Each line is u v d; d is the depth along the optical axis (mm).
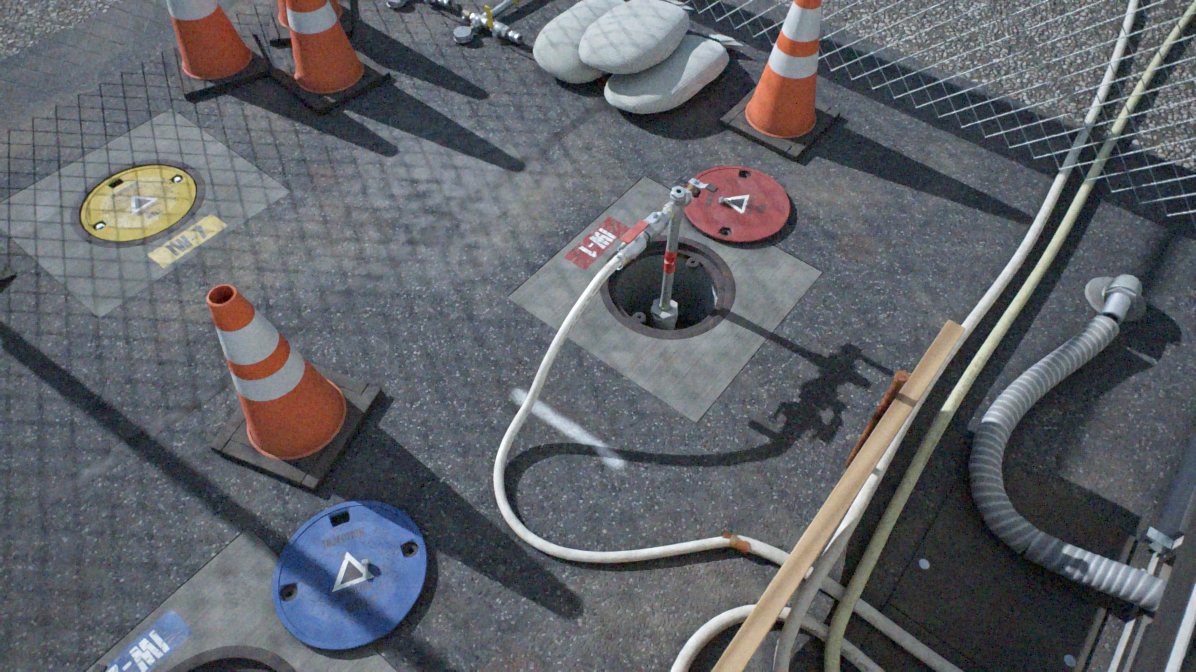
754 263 2072
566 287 2016
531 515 1644
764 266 2066
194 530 1618
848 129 2402
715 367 1873
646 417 1788
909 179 2271
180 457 1717
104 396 1808
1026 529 1562
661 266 2193
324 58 2381
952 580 1565
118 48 2613
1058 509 1658
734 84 2531
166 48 2616
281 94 2477
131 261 2054
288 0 2267
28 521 1627
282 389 1565
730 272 2052
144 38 2649
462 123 2402
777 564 1587
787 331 1939
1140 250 2113
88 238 2101
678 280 2230
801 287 2024
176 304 1971
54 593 1539
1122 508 1667
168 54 2560
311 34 2324
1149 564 1594
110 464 1705
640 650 1485
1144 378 1866
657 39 2383
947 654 1481
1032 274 2025
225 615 1517
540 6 2790
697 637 1472
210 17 2381
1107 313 1927
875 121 2426
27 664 1461
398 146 2335
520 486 1684
